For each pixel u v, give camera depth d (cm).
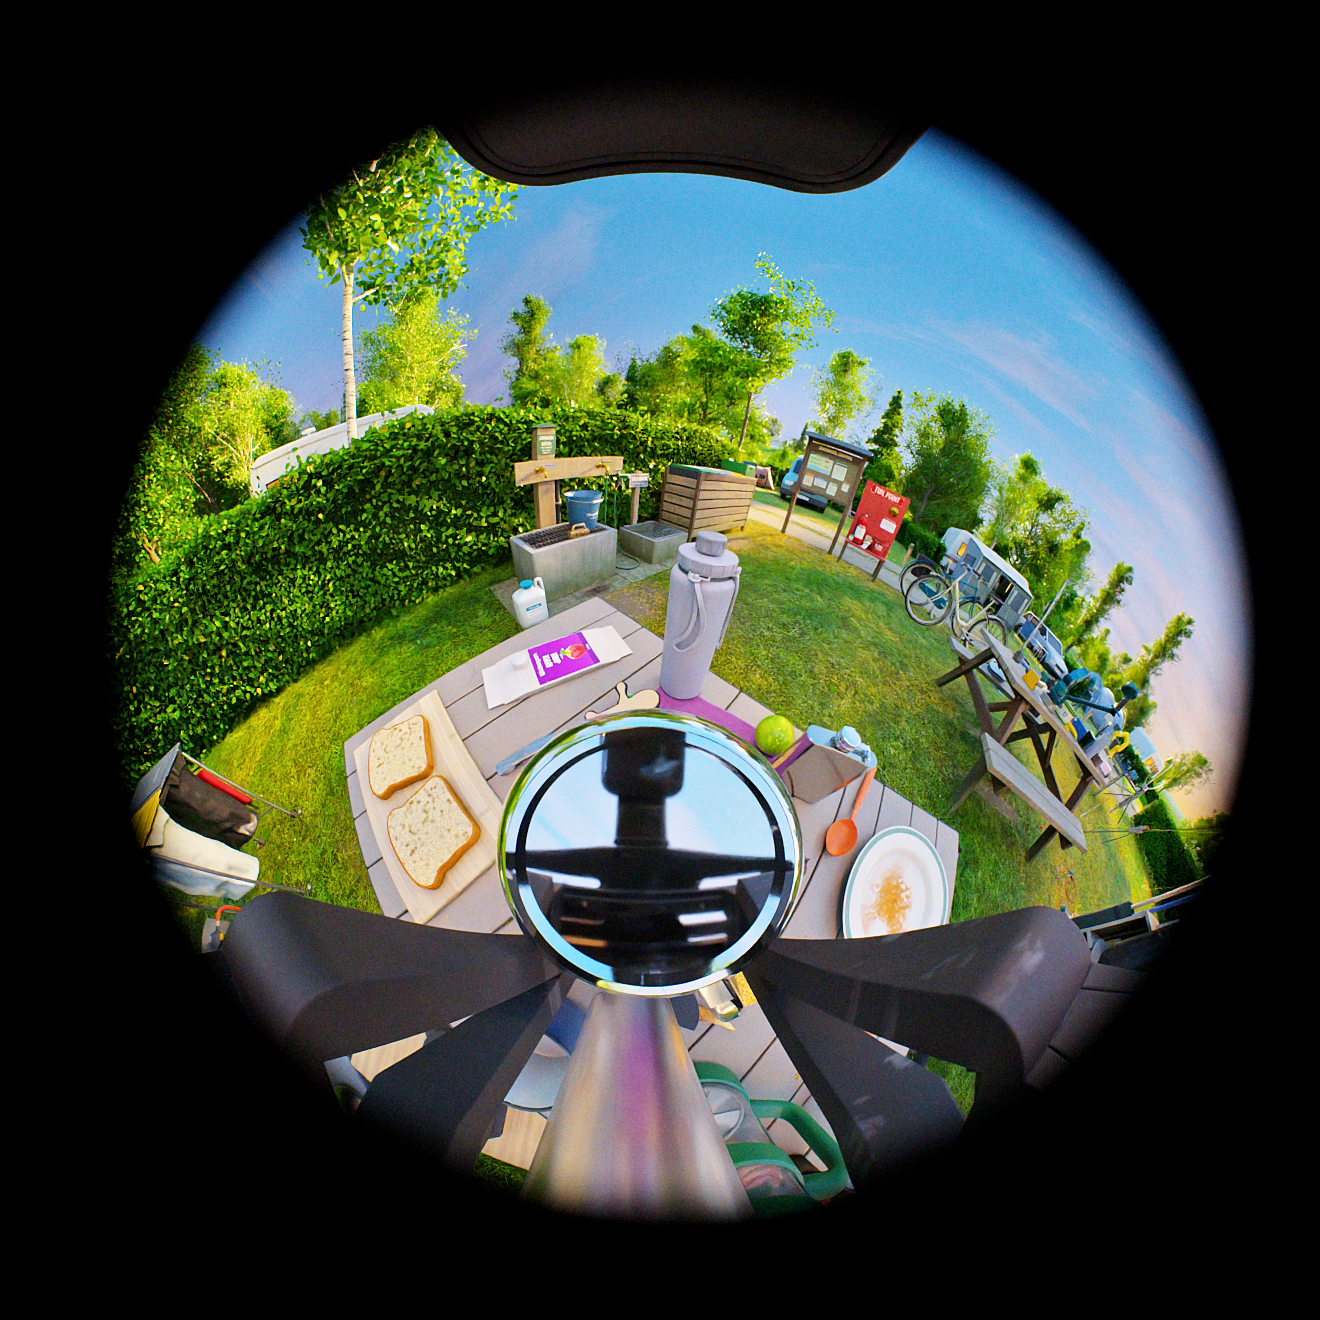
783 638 177.6
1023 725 139.0
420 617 132.6
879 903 16.6
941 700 152.9
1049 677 74.2
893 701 142.5
